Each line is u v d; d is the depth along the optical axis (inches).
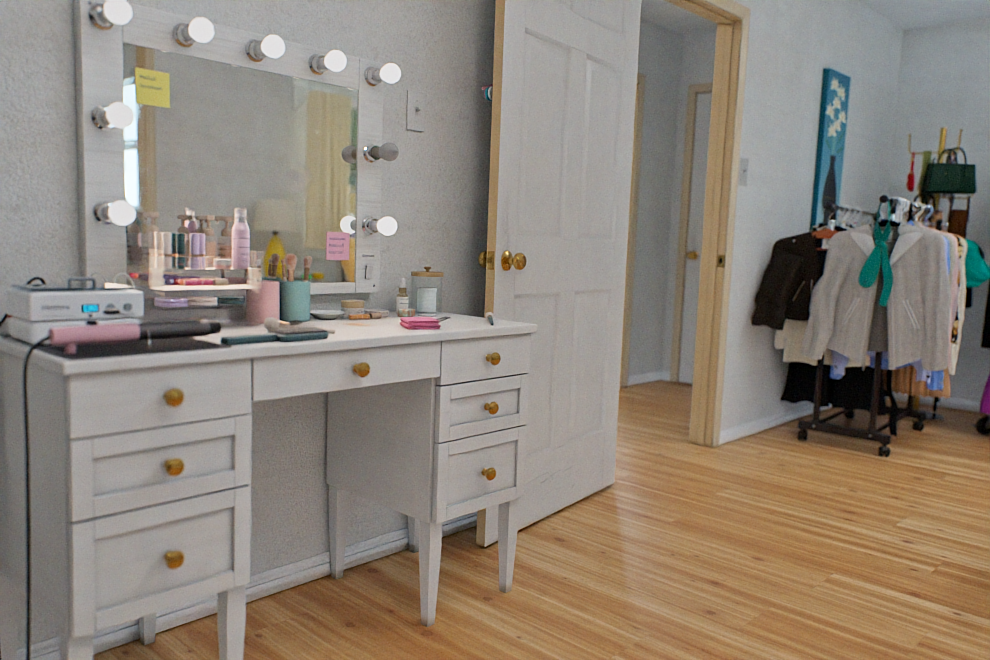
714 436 157.72
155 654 74.41
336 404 88.56
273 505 86.46
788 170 170.15
